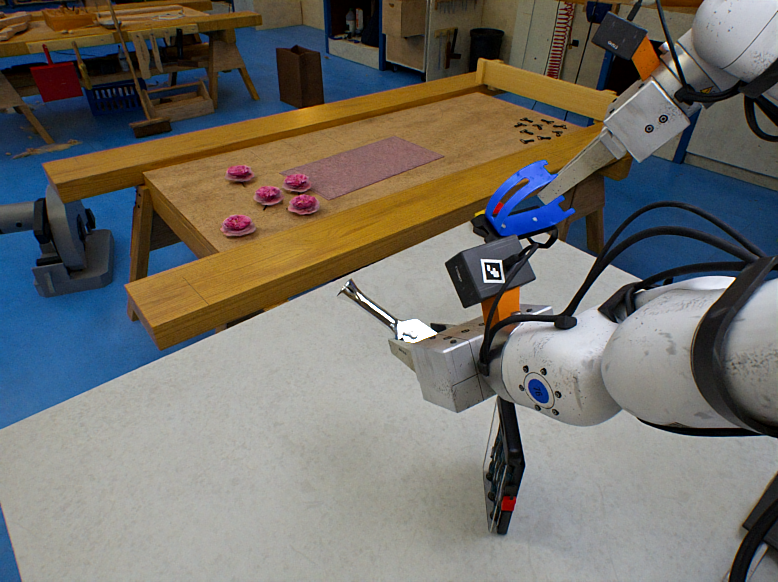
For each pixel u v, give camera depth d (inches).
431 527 27.78
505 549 26.93
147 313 47.20
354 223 60.87
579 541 27.34
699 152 136.90
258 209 65.61
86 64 154.66
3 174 129.02
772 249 107.61
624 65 153.50
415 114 95.41
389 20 183.25
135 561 26.14
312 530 27.54
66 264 89.05
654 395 12.24
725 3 18.79
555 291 44.74
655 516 28.54
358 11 220.68
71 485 29.40
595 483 30.07
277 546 26.84
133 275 81.98
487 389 19.09
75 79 136.94
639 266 101.76
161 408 33.85
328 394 35.03
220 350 38.22
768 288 10.54
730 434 12.24
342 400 34.64
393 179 73.31
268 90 188.45
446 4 185.69
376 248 58.78
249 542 26.98
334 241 57.62
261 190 66.01
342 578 25.64
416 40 193.11
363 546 26.91
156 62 148.82
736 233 11.91
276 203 66.97
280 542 27.00
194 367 36.81
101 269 93.42
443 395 18.98
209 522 27.80
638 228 113.60
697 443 32.44
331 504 28.72
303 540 27.10
